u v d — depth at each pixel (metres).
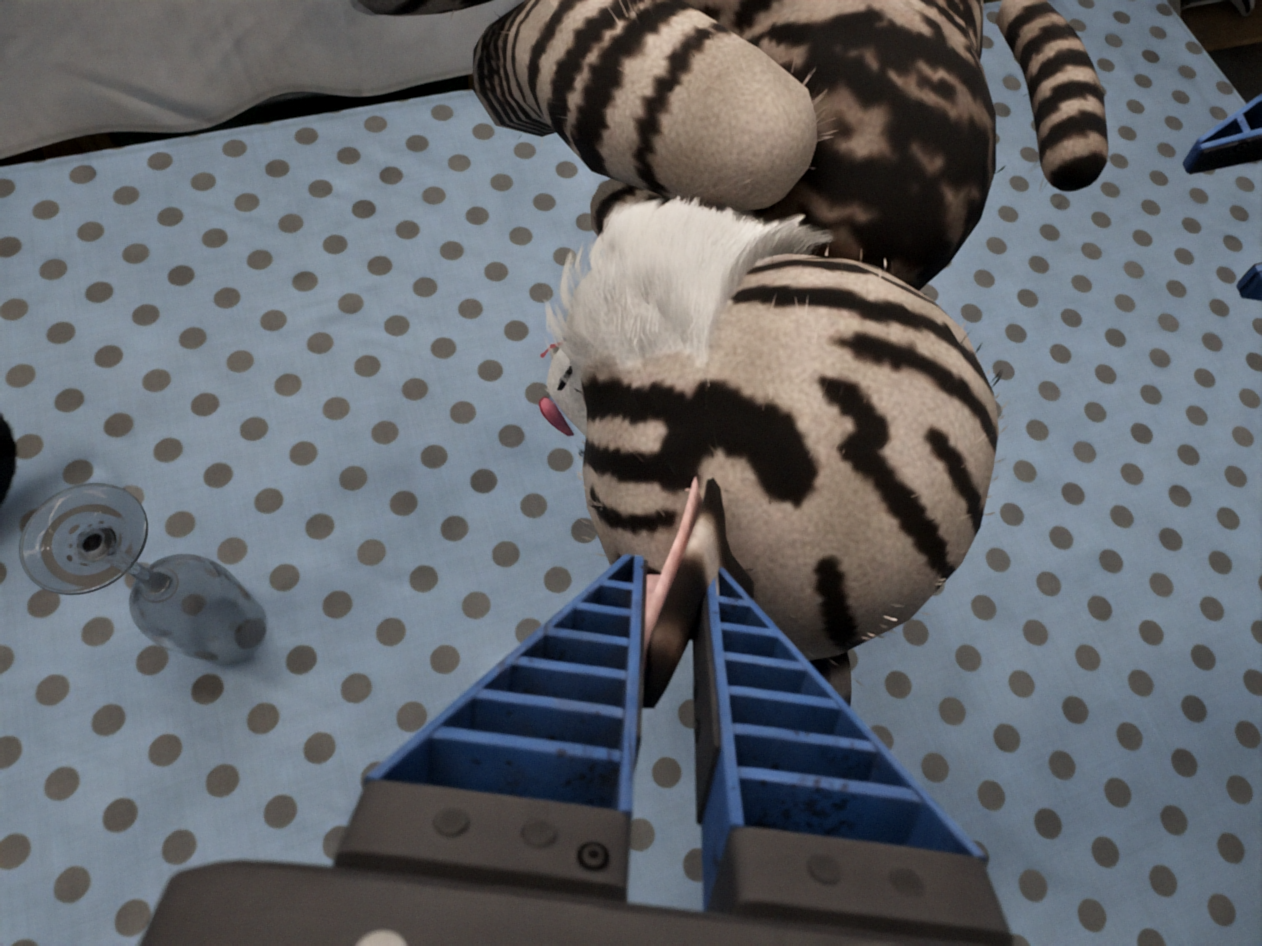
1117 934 0.608
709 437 0.210
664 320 0.224
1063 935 0.603
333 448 0.682
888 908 0.115
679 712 0.633
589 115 0.256
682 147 0.244
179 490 0.654
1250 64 2.246
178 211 0.752
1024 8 0.289
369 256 0.757
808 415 0.205
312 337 0.719
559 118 0.267
